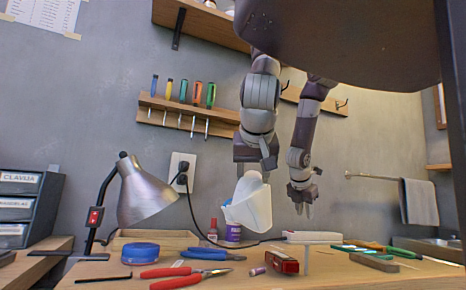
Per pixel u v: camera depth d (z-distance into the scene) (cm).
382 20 31.5
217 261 51.3
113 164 67.3
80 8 70.7
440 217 118.2
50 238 55.7
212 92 77.3
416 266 61.4
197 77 82.1
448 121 17.8
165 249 56.4
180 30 80.6
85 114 66.5
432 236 118.6
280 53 40.5
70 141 64.0
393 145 118.5
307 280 43.4
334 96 107.4
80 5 70.8
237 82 88.1
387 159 114.8
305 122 70.3
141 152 70.8
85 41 69.7
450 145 17.5
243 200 51.2
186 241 58.6
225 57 87.9
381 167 112.1
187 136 77.2
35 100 62.5
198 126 77.8
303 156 69.8
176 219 71.6
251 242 76.2
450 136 17.5
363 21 31.9
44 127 62.3
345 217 98.1
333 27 33.4
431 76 43.6
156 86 71.4
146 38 77.2
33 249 46.2
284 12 31.5
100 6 73.1
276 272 46.8
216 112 75.8
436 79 44.5
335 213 96.3
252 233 80.6
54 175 54.0
